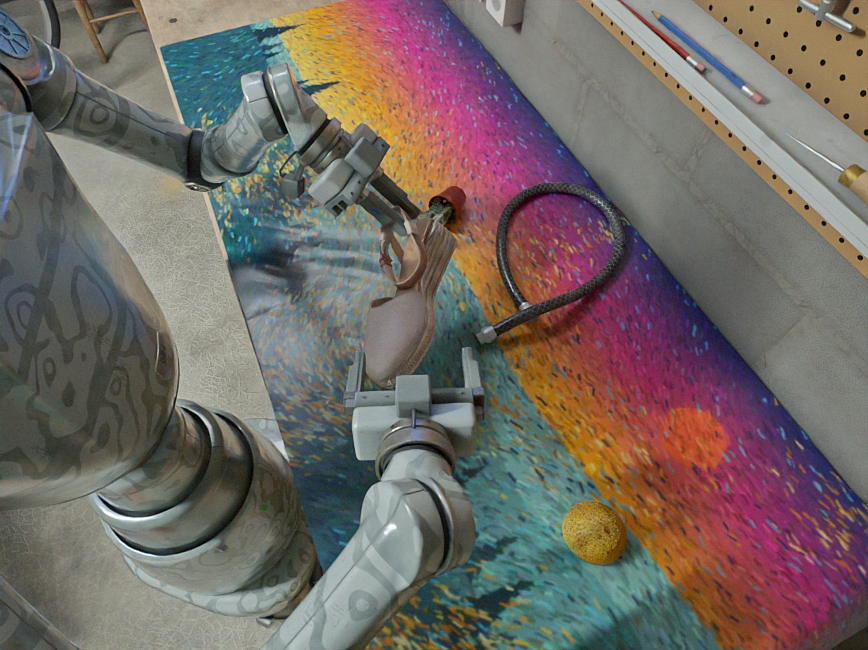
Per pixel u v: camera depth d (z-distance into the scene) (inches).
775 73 23.29
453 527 16.36
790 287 27.96
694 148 30.53
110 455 24.73
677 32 24.43
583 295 33.96
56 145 93.80
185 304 77.32
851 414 27.32
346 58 47.59
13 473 20.12
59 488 23.33
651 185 34.89
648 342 33.29
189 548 41.27
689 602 26.14
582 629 25.62
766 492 28.75
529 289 35.30
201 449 38.95
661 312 34.37
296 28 49.86
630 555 27.23
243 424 46.10
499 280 35.67
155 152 31.29
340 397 31.59
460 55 47.72
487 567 26.99
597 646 25.23
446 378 32.16
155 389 27.98
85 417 22.99
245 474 43.14
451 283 35.56
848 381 26.80
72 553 60.82
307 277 35.85
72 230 24.05
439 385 31.94
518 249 36.94
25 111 23.78
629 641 25.29
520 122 43.32
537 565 27.03
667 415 30.91
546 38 39.64
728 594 26.26
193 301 77.57
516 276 35.82
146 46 107.84
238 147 29.53
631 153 35.56
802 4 20.81
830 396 28.08
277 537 48.01
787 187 25.00
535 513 28.27
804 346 28.46
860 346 25.55
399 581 16.13
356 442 20.14
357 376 22.70
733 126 21.75
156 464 35.01
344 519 28.17
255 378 71.47
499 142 42.19
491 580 26.70
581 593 26.39
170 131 31.62
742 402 31.28
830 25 20.88
